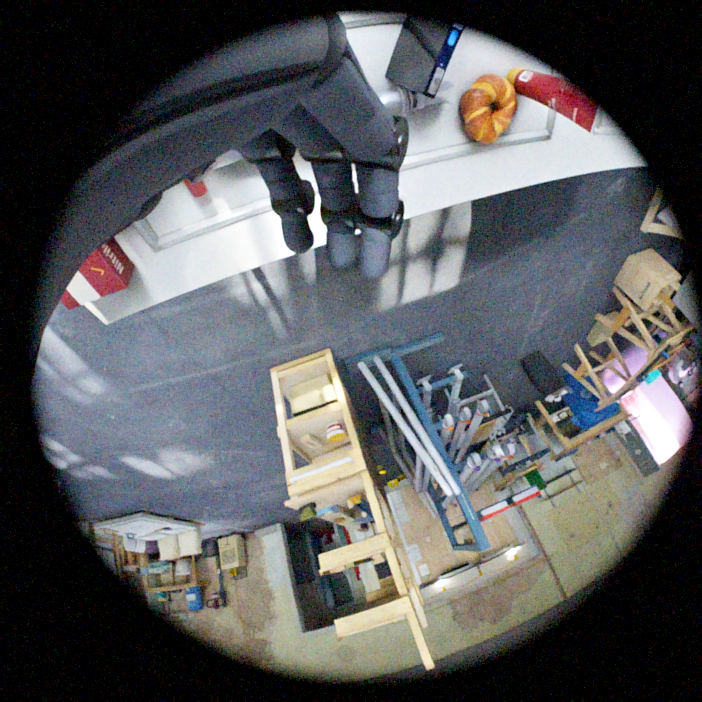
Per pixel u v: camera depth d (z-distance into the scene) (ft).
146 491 9.563
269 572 17.450
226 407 7.165
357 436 5.558
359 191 0.266
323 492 4.746
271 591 16.768
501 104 1.409
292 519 19.422
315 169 0.276
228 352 5.775
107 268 1.324
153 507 10.913
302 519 4.900
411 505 18.722
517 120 1.586
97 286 1.369
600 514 16.350
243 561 17.091
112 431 6.469
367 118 0.171
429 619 14.885
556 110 1.215
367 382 8.351
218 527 15.880
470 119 1.448
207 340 5.369
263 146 0.245
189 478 9.696
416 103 1.338
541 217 5.558
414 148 1.576
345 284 5.391
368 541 4.235
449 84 1.278
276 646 14.784
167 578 17.595
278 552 18.120
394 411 6.312
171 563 16.895
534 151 1.778
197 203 1.447
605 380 18.050
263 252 1.789
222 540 17.413
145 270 1.613
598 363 14.466
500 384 11.785
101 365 4.941
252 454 9.649
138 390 5.744
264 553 18.169
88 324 4.248
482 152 1.699
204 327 5.121
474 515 5.089
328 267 4.995
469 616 14.637
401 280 5.748
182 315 4.779
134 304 1.747
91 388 5.255
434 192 1.828
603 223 6.228
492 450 4.872
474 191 1.902
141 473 8.456
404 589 3.889
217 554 17.335
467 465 5.044
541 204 5.300
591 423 12.509
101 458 7.184
